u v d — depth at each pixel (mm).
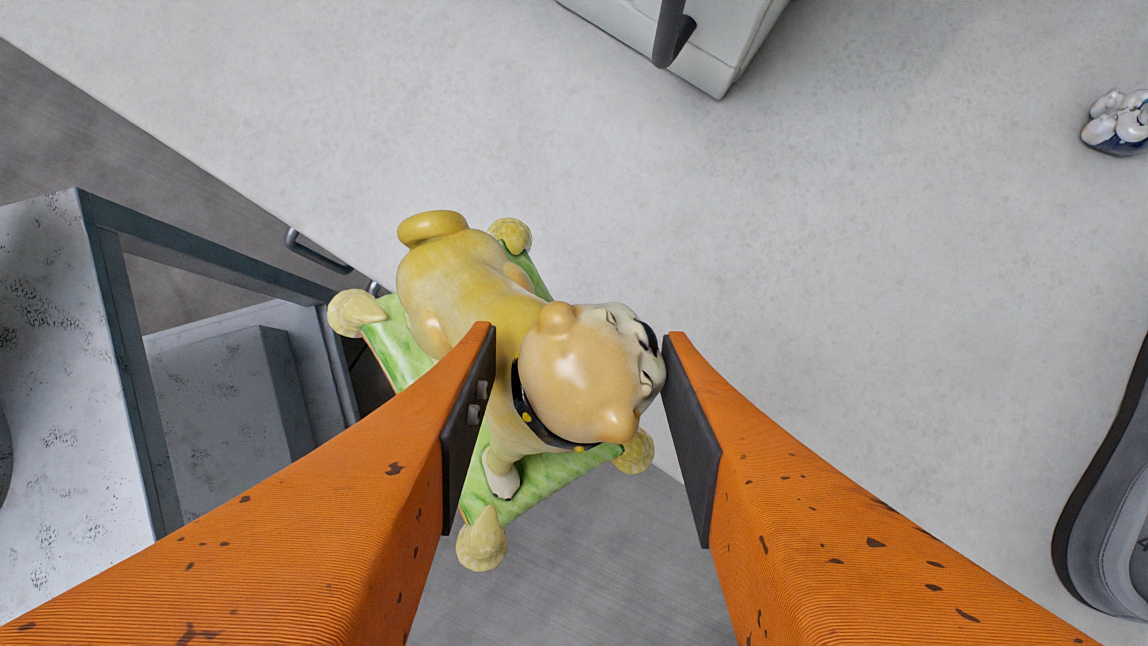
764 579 69
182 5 482
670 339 139
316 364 1147
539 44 472
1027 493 439
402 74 473
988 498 439
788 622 61
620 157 464
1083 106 457
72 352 601
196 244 792
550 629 1315
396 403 97
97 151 1418
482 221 463
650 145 464
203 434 1042
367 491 74
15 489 593
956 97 461
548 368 118
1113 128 431
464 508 201
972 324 448
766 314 453
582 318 121
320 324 1158
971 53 463
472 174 466
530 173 465
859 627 57
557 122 467
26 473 594
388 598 65
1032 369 445
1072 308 447
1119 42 460
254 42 478
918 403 445
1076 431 441
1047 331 446
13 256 610
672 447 447
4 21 484
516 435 150
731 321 453
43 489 592
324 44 477
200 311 1385
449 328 172
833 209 457
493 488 196
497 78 471
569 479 208
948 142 458
